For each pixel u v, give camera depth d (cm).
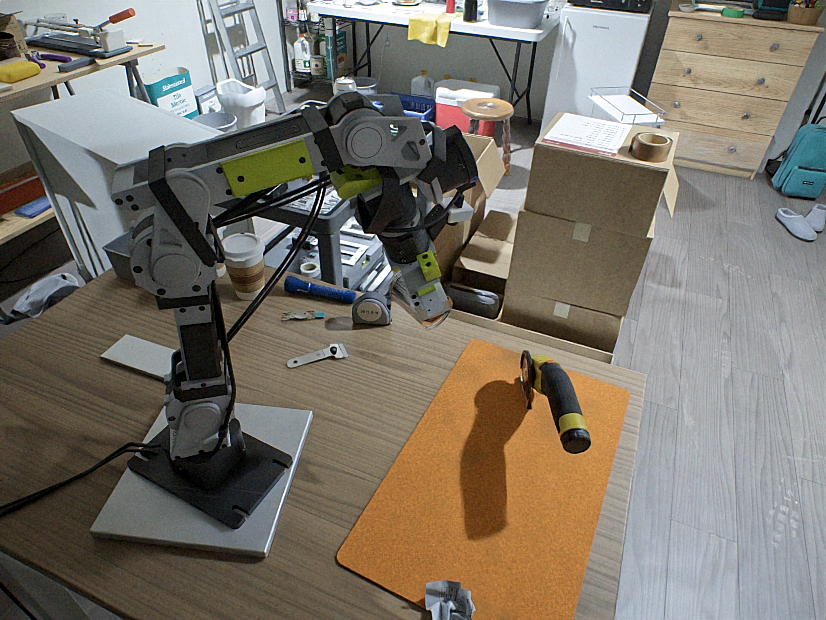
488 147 237.5
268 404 93.9
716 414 193.2
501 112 303.2
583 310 187.9
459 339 107.9
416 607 69.1
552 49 378.0
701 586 146.8
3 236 213.3
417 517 78.2
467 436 89.4
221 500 76.9
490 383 98.6
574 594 70.6
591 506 80.3
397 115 61.7
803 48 292.0
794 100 341.3
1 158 255.8
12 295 233.1
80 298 114.4
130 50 237.4
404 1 354.9
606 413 94.0
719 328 229.4
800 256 274.0
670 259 268.6
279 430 87.8
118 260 116.2
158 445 81.6
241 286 112.5
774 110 313.0
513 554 74.4
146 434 88.4
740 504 166.1
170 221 53.7
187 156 56.8
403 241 65.3
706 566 151.0
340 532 76.5
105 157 163.5
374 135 54.9
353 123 53.8
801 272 263.1
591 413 93.9
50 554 73.0
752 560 152.7
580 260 177.7
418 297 68.9
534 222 175.5
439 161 59.3
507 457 86.5
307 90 445.5
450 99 353.3
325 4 350.2
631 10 313.2
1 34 217.3
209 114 334.3
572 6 317.3
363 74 442.6
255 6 384.0
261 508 77.3
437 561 73.4
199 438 73.1
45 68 215.1
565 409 77.5
